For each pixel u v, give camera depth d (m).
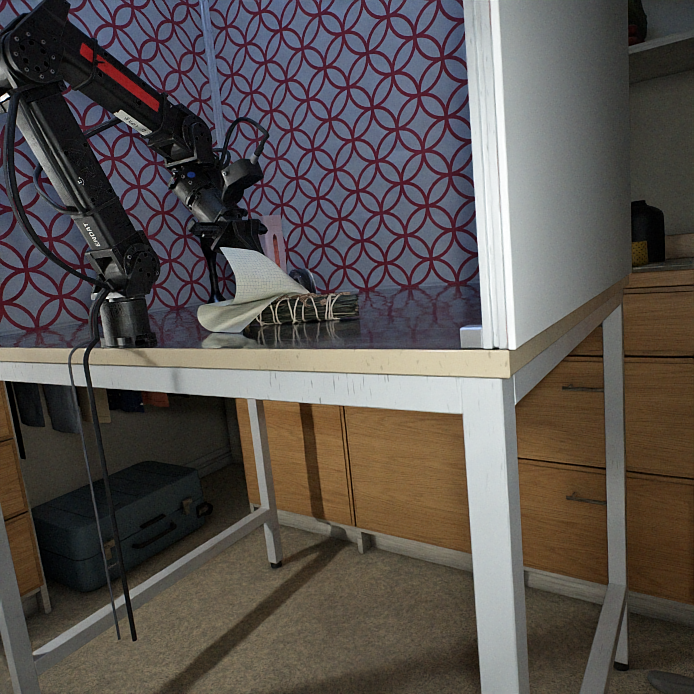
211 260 1.261
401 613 1.532
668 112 1.577
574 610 1.473
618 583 1.219
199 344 0.661
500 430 0.458
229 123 1.632
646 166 1.632
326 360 0.530
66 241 1.258
